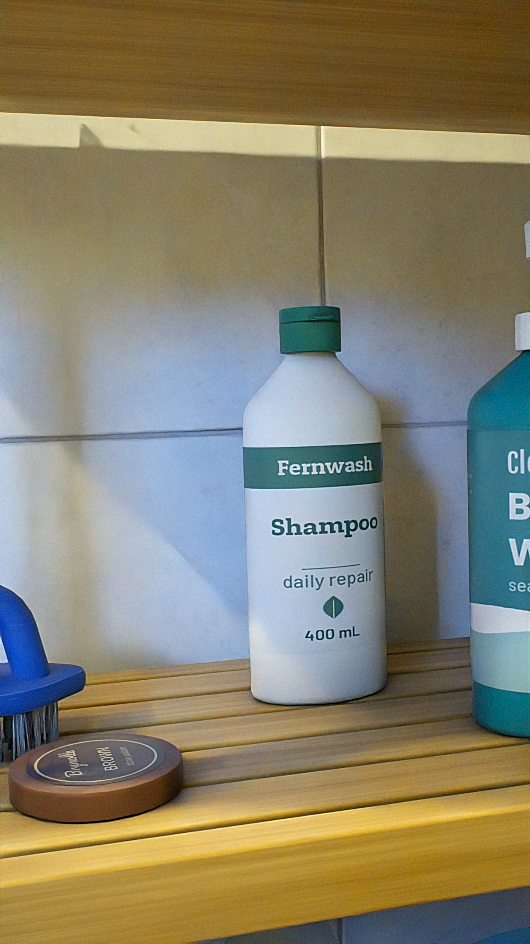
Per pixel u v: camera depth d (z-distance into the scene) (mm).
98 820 404
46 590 643
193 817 407
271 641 549
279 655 548
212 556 670
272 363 673
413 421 701
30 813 411
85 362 641
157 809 416
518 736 486
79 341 639
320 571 545
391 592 705
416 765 457
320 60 527
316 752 478
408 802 415
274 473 541
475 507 495
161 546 661
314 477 541
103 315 642
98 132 634
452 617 718
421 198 693
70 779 417
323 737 499
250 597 557
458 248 702
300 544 543
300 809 413
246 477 552
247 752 481
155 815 410
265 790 433
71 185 632
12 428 631
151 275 648
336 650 550
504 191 709
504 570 482
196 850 377
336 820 400
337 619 549
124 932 368
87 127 632
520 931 675
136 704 563
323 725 517
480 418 487
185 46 500
